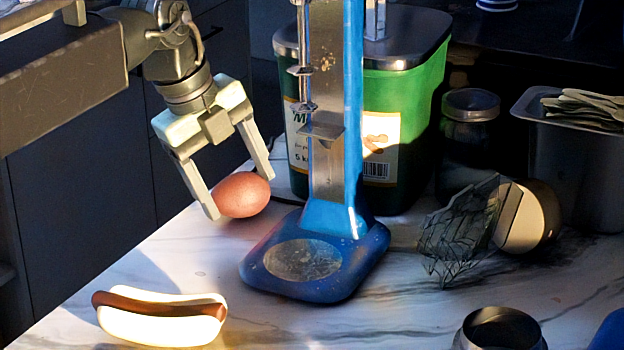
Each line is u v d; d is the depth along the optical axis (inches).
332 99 46.17
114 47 41.77
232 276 47.63
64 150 87.49
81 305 45.80
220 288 46.79
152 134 98.31
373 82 48.49
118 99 92.57
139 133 96.44
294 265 46.71
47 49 39.11
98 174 92.27
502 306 45.12
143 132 96.96
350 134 46.72
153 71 46.76
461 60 56.28
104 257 95.64
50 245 88.45
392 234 50.65
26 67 37.68
